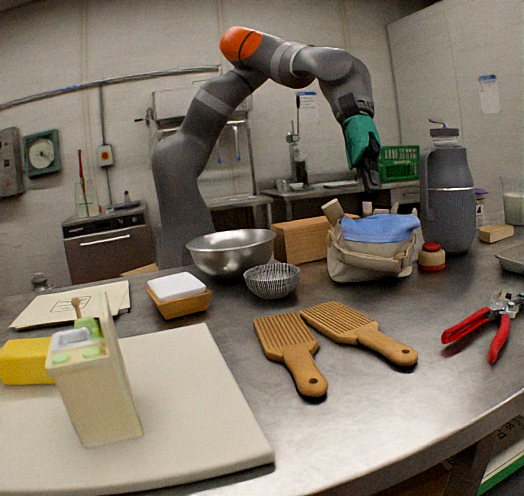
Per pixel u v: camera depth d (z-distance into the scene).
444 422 0.336
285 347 0.515
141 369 0.472
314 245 0.934
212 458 0.308
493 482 0.802
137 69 2.933
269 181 3.439
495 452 0.861
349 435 0.346
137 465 0.296
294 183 3.231
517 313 0.527
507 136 2.435
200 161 1.221
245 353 0.536
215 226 3.415
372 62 3.539
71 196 2.983
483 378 0.391
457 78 2.783
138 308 0.741
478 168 2.821
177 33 2.961
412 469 0.312
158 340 0.555
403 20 3.205
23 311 0.733
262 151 3.406
